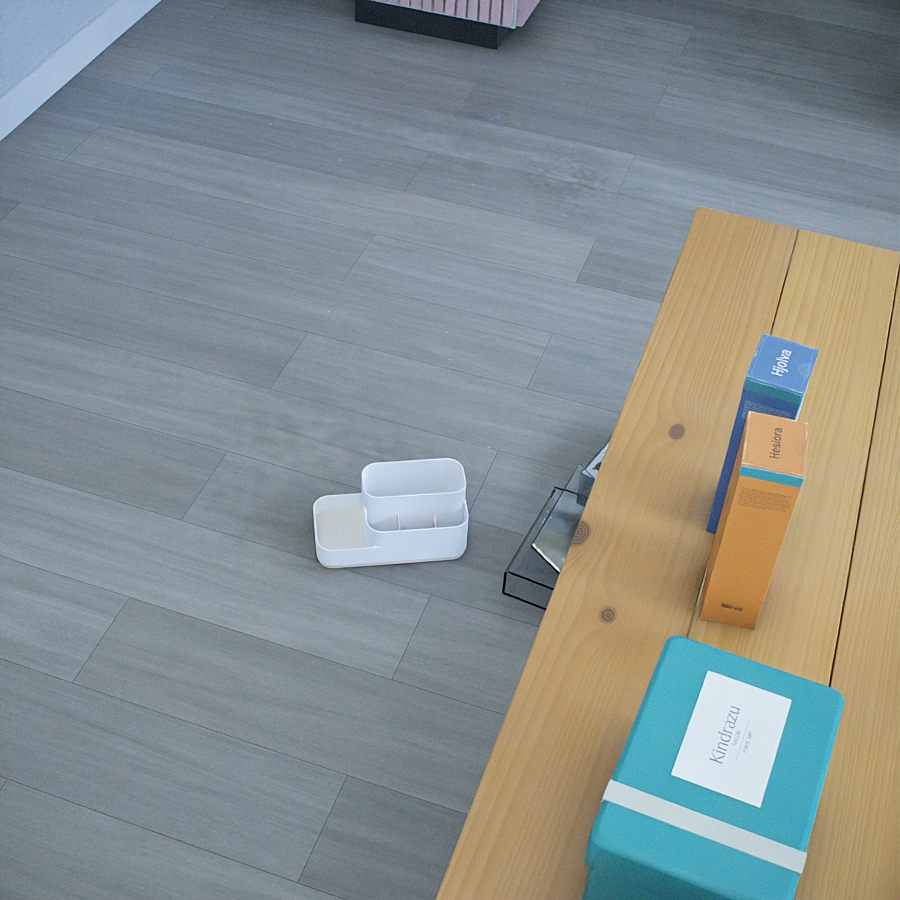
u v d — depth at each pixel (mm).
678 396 1360
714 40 3567
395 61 3406
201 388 2482
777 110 3312
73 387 2470
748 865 846
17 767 1890
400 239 2847
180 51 3401
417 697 2007
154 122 3148
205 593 2133
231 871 1790
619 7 3683
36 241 2791
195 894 1764
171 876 1781
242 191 2954
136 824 1834
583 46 3508
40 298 2654
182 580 2150
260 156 3059
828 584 1187
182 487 2298
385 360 2561
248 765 1910
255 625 2091
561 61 3444
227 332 2602
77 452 2348
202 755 1918
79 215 2864
